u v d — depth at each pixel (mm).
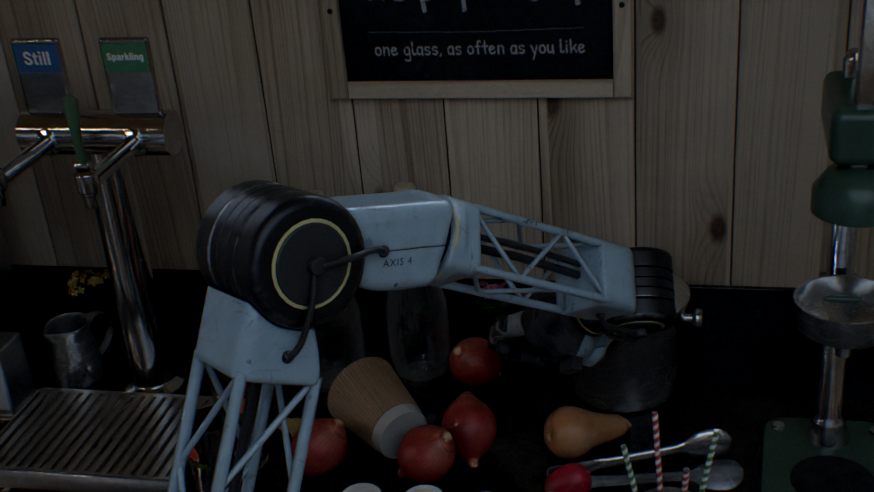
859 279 1352
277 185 1049
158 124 1550
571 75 1624
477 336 1829
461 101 1685
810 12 1531
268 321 1006
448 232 1116
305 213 997
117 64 1541
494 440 1585
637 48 1599
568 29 1597
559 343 1434
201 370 1064
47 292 1979
